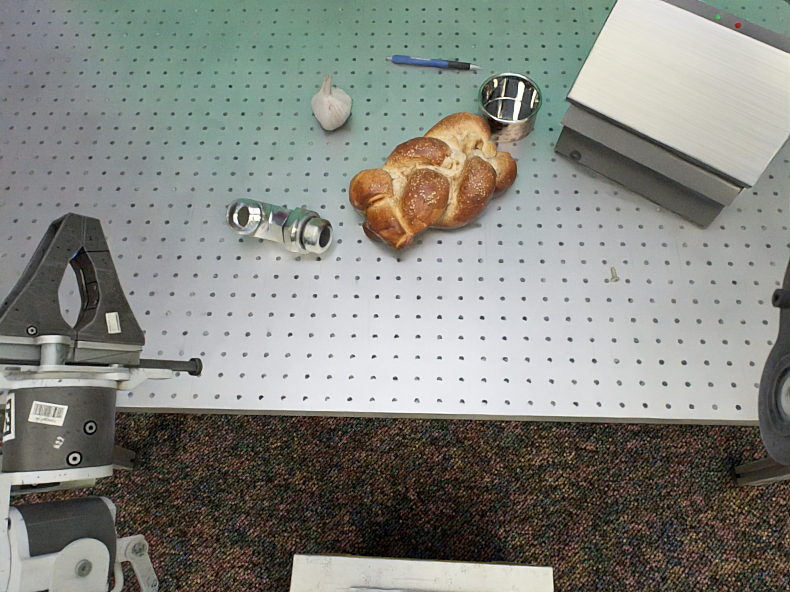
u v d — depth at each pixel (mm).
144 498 1325
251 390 671
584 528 1273
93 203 778
